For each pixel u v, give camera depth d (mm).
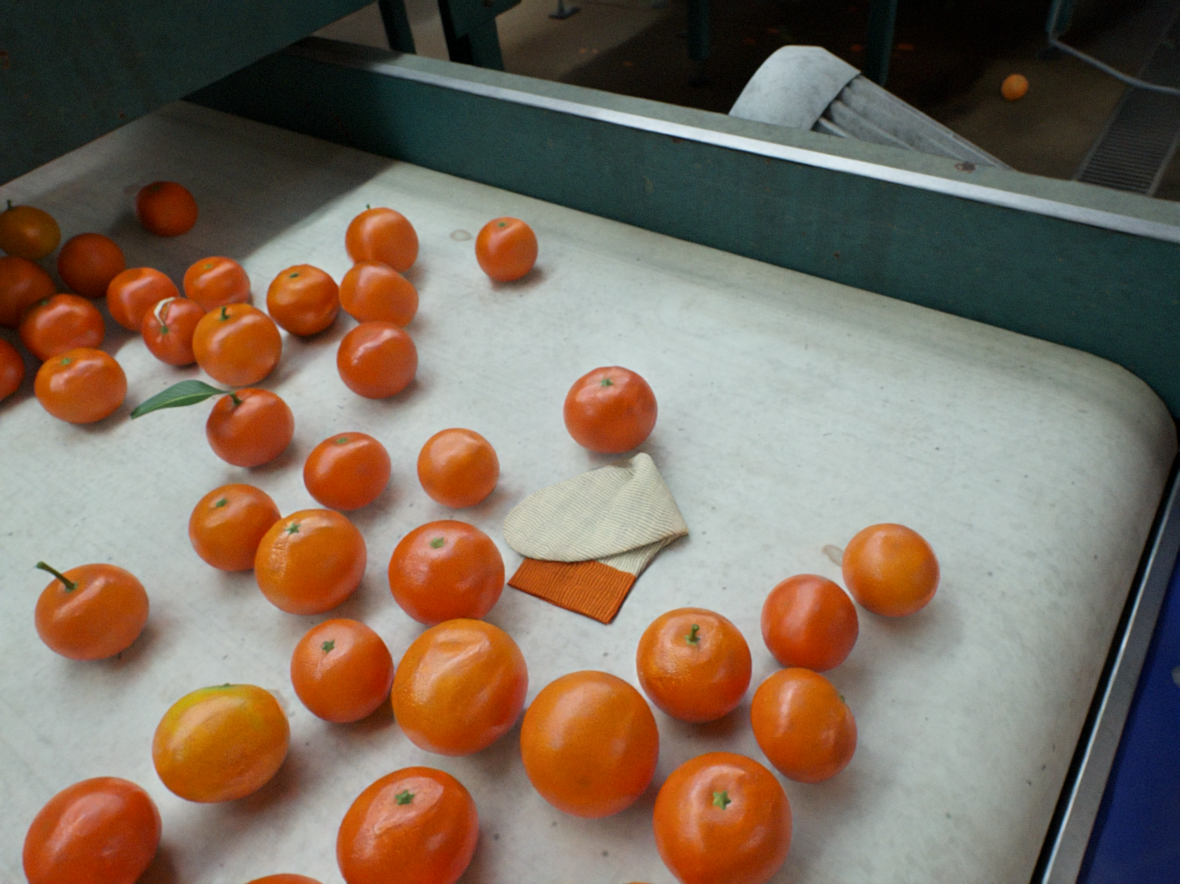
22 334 658
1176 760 447
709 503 518
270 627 486
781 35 2659
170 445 606
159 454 601
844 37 2613
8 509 577
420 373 635
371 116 876
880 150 619
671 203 715
